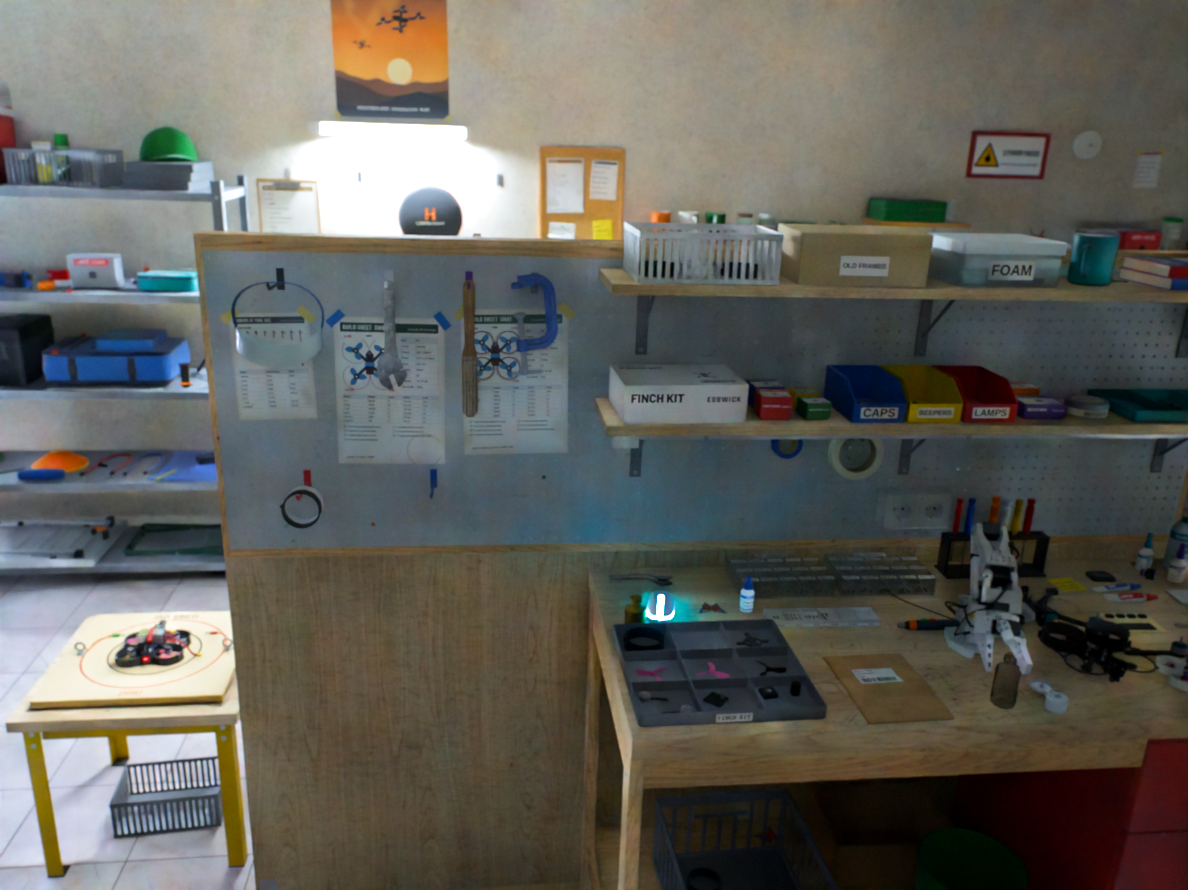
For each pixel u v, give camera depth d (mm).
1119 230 4092
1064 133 4044
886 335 2016
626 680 1664
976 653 1815
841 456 2092
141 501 4091
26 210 3686
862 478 2057
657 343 1966
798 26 3791
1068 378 2095
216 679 2350
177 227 3765
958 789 2349
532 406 1976
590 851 2256
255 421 1923
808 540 2146
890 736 1579
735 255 1740
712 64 3799
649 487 2064
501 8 3651
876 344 2020
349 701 2143
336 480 1980
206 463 3854
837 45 3830
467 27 3658
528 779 2261
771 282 1765
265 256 1826
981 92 3952
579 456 2024
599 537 2087
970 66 3914
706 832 2302
